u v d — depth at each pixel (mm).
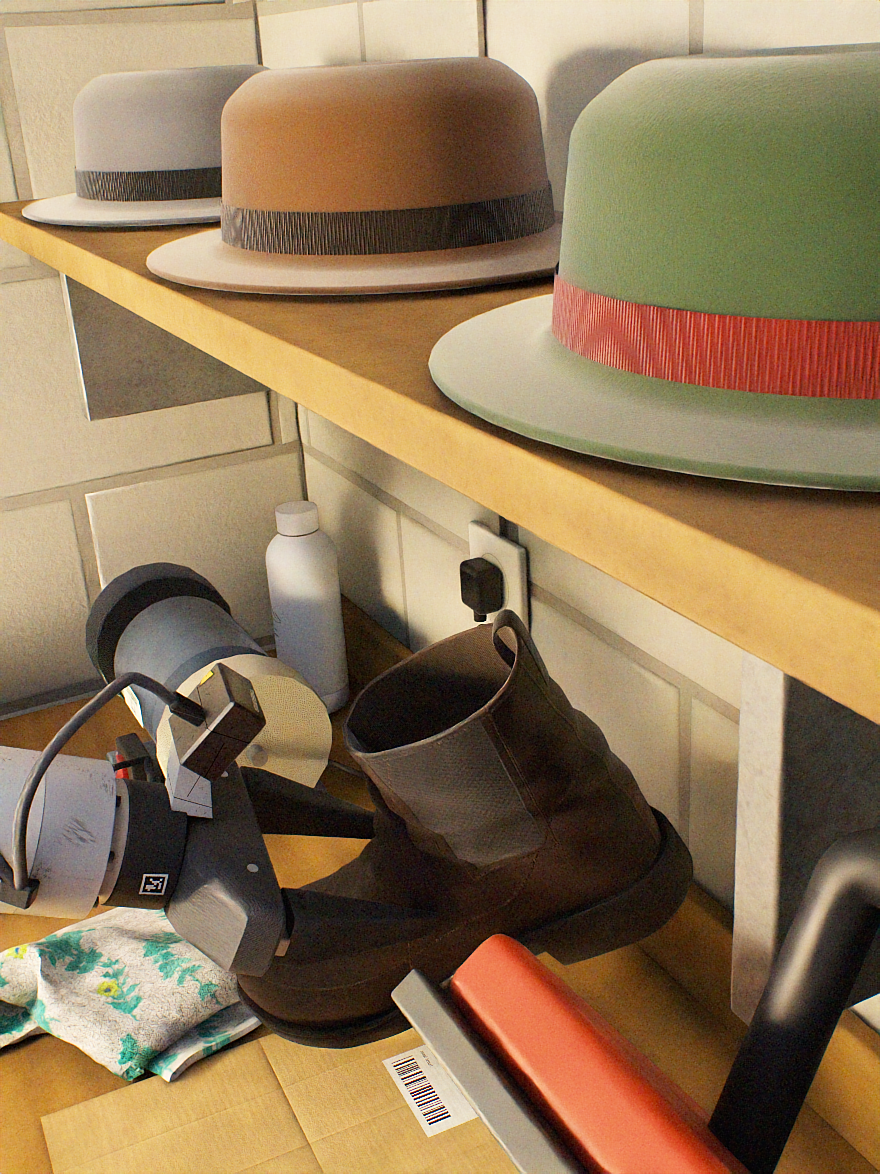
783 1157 792
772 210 354
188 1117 844
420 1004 385
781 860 383
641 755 952
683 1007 917
